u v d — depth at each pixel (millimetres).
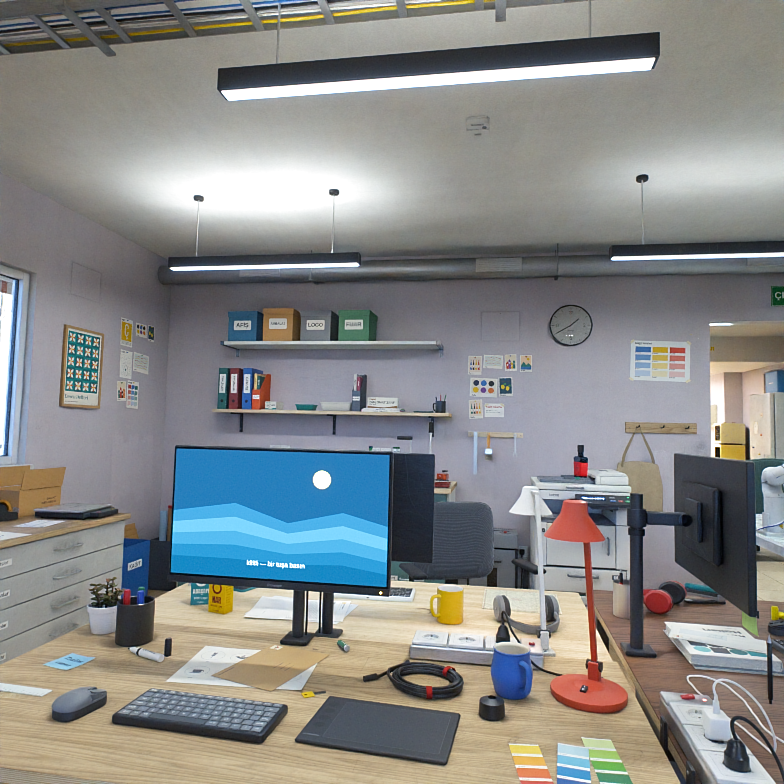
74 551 3001
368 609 1916
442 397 4776
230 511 1430
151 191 3666
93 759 991
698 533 1489
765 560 6397
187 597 2002
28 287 3708
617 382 4562
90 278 4202
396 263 4696
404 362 4847
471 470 4698
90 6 1759
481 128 2747
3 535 2677
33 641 2741
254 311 4784
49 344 3826
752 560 1265
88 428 4200
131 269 4670
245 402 4792
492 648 1429
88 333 4169
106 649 1473
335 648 1515
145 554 4281
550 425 4622
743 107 2580
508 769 990
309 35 2173
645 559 4441
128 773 953
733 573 1343
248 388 4797
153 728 1093
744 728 1140
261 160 3204
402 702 1224
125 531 4595
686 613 1885
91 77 2470
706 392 4452
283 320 4743
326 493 1394
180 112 2730
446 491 4074
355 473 1386
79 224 4086
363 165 3235
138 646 1497
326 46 2233
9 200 3500
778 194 3491
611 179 3339
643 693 1303
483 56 1604
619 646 1577
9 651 2606
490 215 3938
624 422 4533
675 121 2708
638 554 1541
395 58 1645
